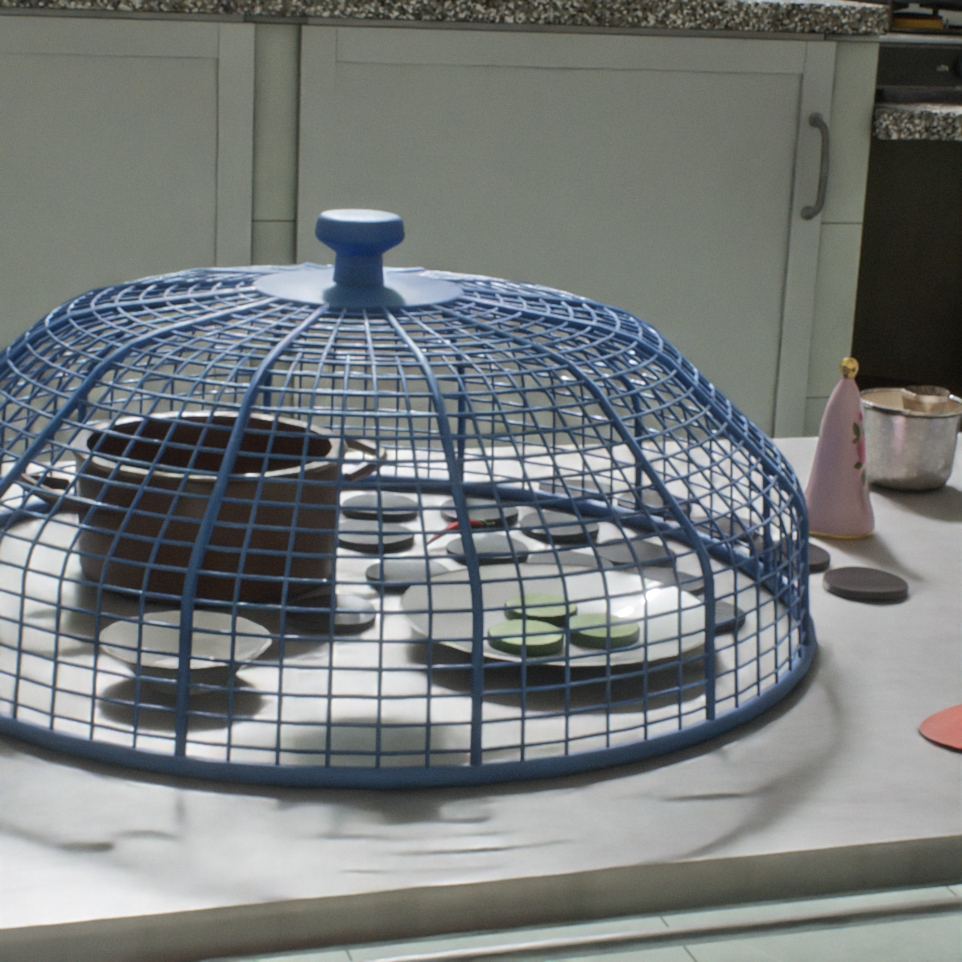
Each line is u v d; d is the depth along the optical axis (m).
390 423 2.820
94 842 0.847
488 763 0.920
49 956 0.777
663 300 2.886
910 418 1.418
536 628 1.091
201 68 2.626
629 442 0.990
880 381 3.558
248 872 0.827
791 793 0.927
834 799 0.923
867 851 0.878
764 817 0.901
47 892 0.802
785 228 2.910
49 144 2.597
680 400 1.046
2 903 0.792
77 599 1.141
